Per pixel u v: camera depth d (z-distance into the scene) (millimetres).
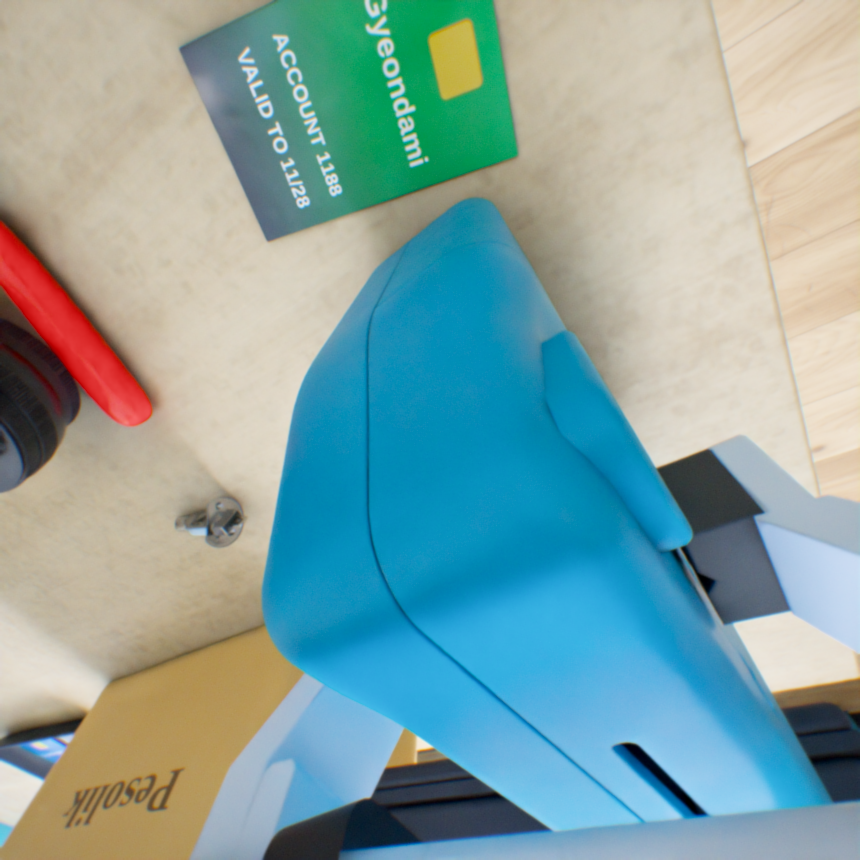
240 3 116
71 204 148
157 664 319
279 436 194
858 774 103
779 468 54
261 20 117
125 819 219
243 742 211
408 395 53
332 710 67
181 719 253
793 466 178
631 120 122
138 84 128
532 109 123
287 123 129
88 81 129
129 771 245
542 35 114
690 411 169
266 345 170
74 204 148
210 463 207
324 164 134
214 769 209
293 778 55
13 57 127
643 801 61
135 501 226
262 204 141
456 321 56
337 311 160
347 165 133
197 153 136
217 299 162
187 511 226
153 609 280
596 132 124
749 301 145
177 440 201
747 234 134
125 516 233
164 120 132
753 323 149
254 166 136
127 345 176
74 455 212
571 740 53
